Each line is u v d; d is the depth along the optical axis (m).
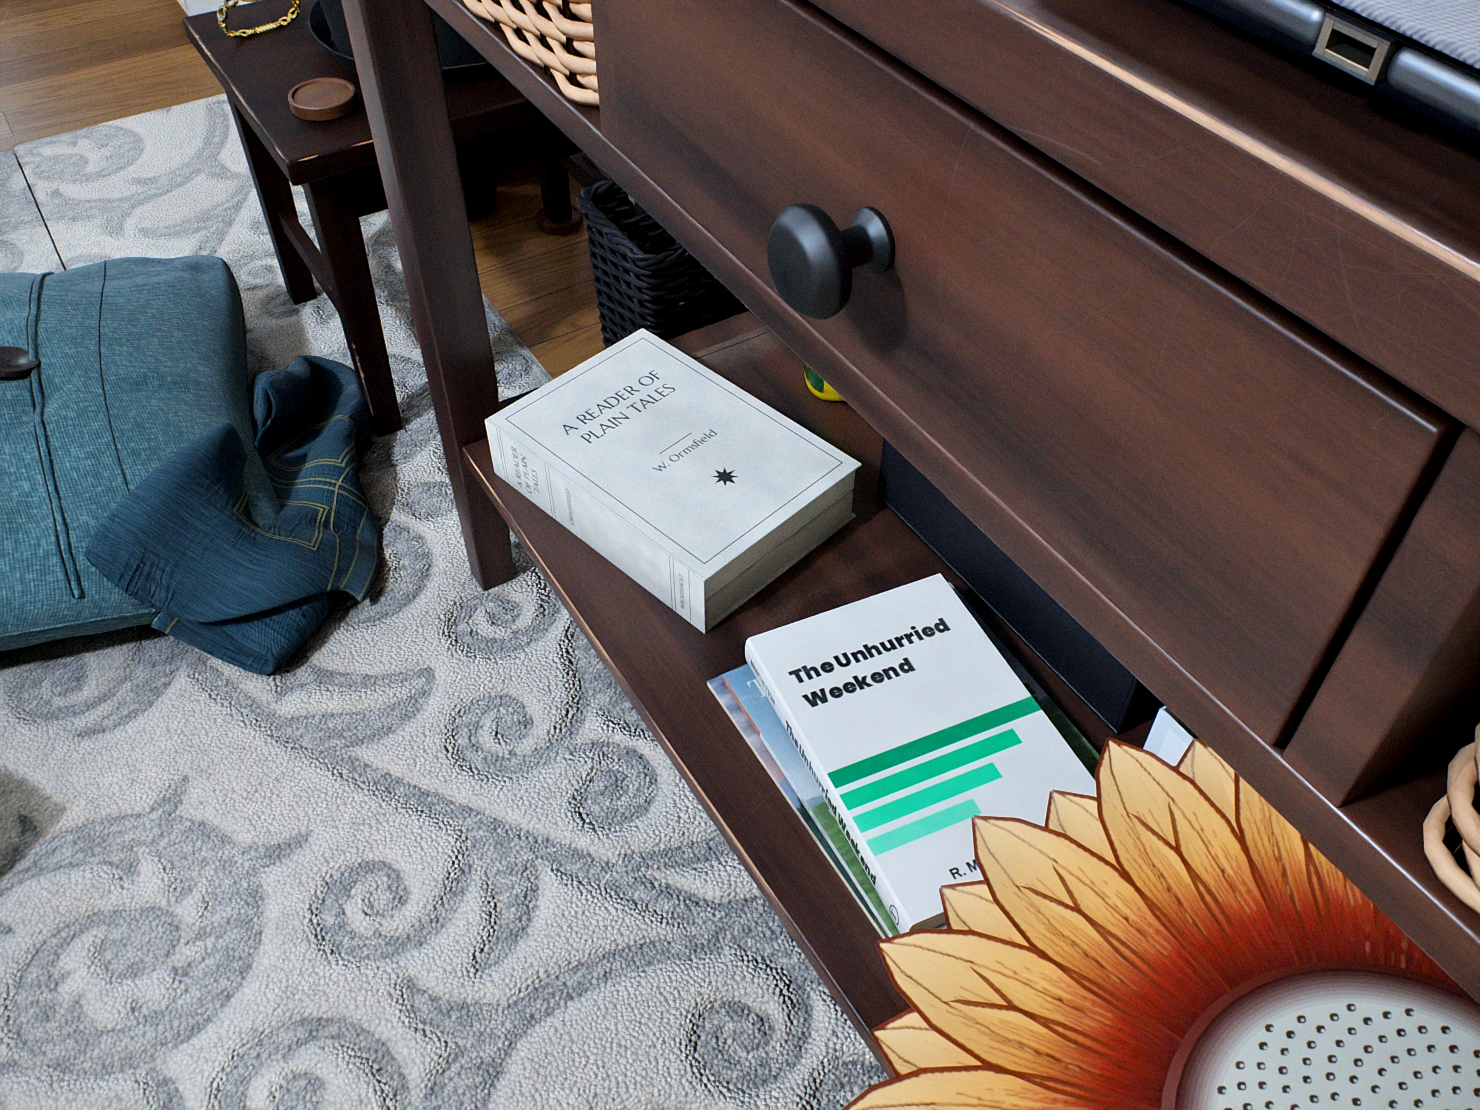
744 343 1.119
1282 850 0.510
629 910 0.943
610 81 0.501
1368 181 0.216
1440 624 0.256
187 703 1.075
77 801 1.008
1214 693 0.322
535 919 0.938
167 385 1.171
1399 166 0.219
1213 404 0.283
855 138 0.365
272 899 0.949
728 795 0.794
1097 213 0.292
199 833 0.988
